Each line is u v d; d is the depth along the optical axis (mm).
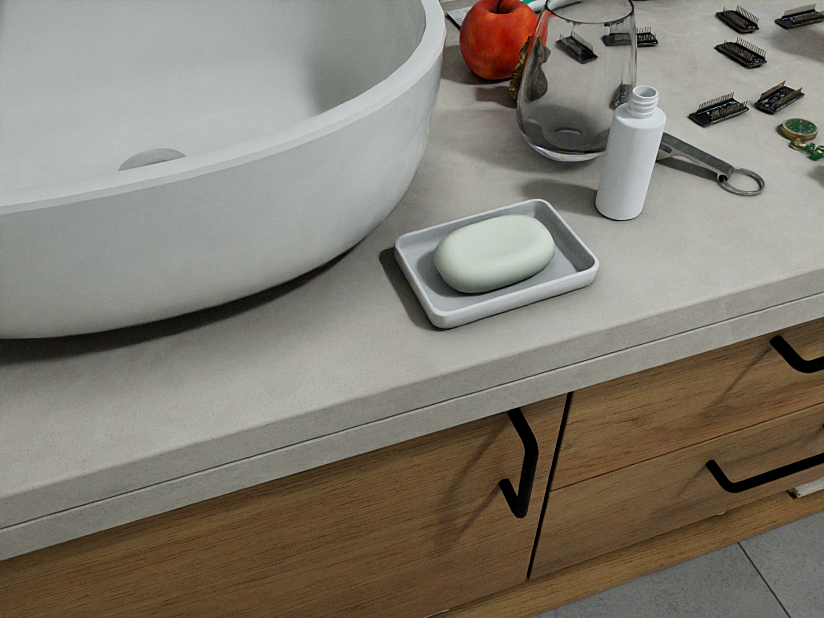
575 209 501
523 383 436
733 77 625
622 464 624
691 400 580
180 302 389
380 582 634
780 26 692
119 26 555
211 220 348
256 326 430
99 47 558
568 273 451
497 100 608
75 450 371
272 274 403
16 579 450
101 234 331
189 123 558
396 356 410
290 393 393
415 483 529
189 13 562
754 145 550
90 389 399
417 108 398
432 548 619
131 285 363
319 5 548
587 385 462
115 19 551
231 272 383
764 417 652
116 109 567
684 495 726
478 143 563
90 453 369
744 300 451
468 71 645
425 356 409
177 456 377
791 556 1133
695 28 694
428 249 470
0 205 308
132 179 318
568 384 454
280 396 392
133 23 556
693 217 491
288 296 447
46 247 329
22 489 357
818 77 621
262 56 581
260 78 584
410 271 437
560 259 460
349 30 544
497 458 543
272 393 394
